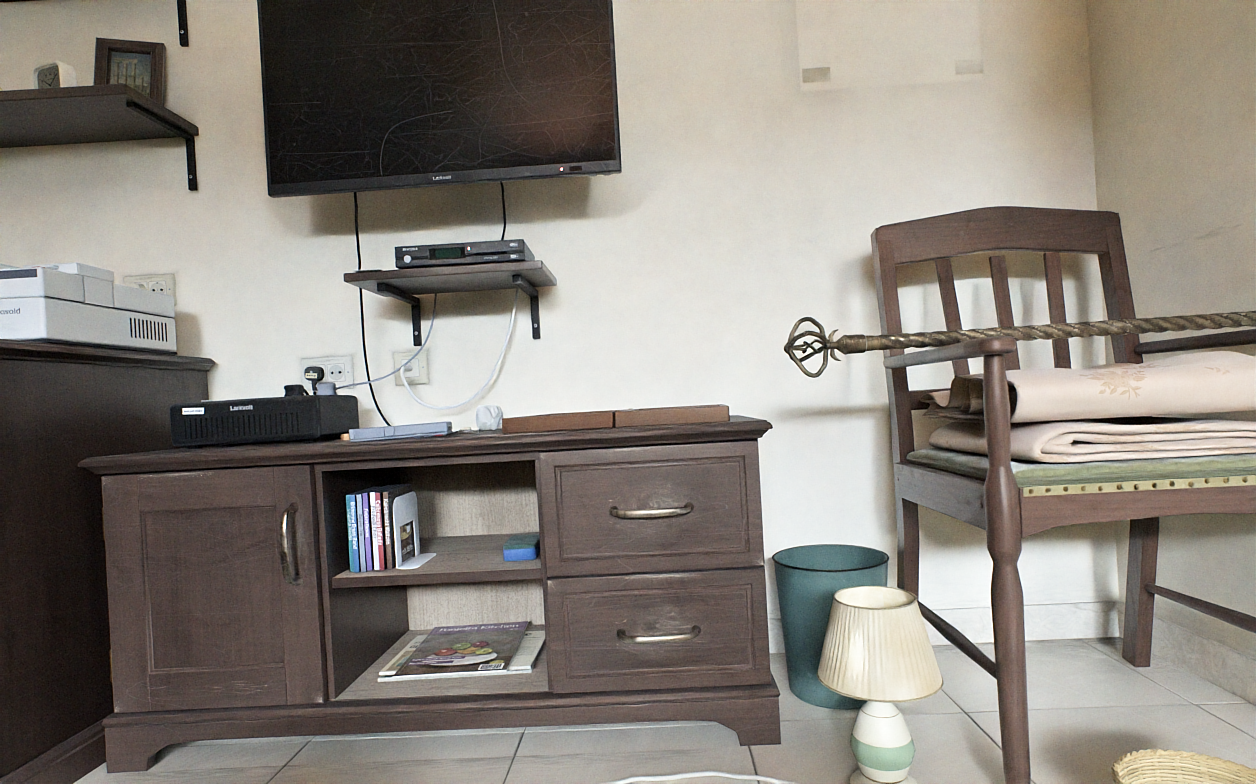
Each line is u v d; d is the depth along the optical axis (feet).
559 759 3.810
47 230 5.379
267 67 4.608
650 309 5.246
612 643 3.885
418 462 3.976
